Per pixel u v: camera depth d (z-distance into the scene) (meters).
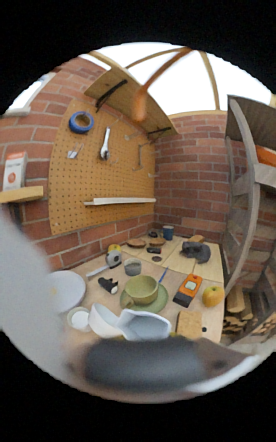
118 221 0.590
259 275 0.432
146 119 0.470
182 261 0.478
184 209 0.776
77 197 0.340
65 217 0.309
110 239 0.555
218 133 0.464
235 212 0.430
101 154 0.358
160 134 0.607
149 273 0.395
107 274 0.368
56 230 0.282
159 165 0.810
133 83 0.154
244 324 0.280
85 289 0.252
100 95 0.198
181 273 0.390
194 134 0.574
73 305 0.171
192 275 0.338
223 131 0.433
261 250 0.440
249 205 0.245
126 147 0.494
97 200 0.328
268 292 0.243
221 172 0.557
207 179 0.629
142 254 0.548
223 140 0.465
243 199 0.489
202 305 0.220
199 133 0.549
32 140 0.113
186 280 0.315
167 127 0.552
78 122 0.222
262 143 0.245
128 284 0.262
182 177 0.730
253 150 0.163
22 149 0.095
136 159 0.589
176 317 0.195
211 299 0.192
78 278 0.296
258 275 0.438
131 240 0.671
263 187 0.336
